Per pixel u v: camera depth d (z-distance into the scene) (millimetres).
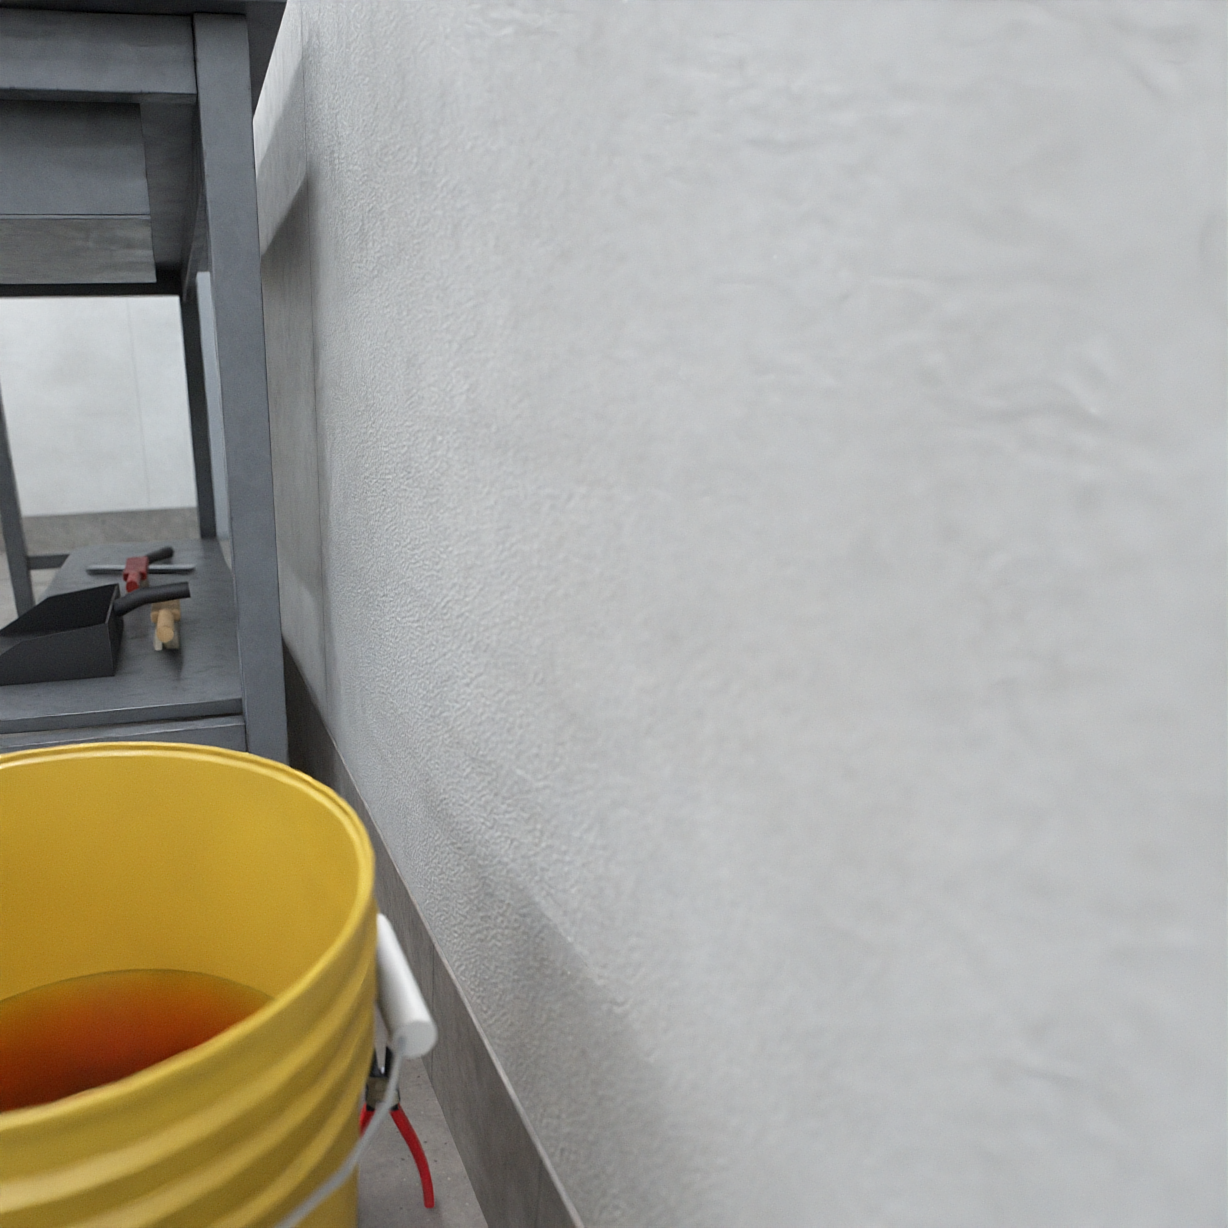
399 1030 384
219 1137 281
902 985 215
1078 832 168
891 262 197
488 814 519
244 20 772
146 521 3731
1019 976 183
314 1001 305
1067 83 156
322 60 762
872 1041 227
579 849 396
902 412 198
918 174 188
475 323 458
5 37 751
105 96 790
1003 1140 191
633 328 306
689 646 292
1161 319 145
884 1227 229
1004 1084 189
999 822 184
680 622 296
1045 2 158
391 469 665
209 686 1111
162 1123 263
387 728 772
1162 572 149
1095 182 153
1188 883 150
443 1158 659
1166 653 149
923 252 188
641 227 295
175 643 1290
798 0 216
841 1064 239
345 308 769
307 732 1317
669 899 321
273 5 758
